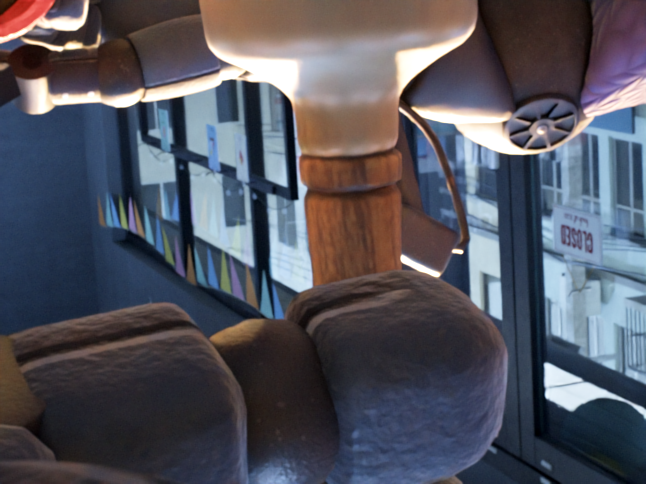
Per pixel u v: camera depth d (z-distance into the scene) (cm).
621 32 61.7
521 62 62.0
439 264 60.5
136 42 58.4
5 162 875.0
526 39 62.0
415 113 62.3
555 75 62.2
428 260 60.4
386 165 27.2
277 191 536.1
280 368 13.0
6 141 873.5
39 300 892.2
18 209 881.0
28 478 7.0
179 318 13.2
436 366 13.2
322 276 27.7
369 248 27.4
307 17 25.2
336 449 13.3
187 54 58.5
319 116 26.9
